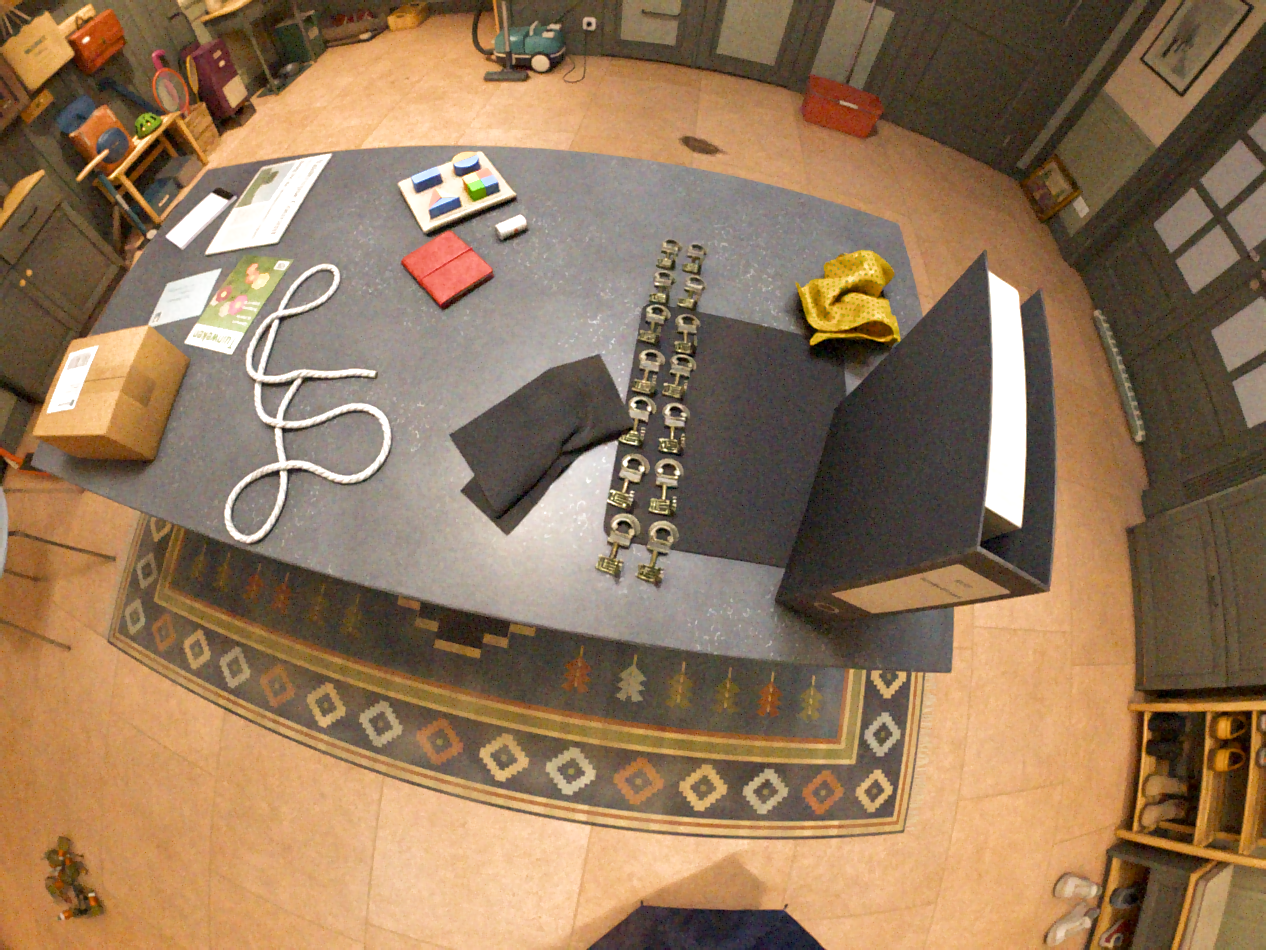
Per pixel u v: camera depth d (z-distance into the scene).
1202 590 0.944
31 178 0.899
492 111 2.046
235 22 1.627
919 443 0.324
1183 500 1.218
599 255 0.672
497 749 1.109
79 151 1.168
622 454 0.561
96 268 1.436
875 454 0.404
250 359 0.584
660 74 2.270
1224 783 0.653
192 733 1.028
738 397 0.595
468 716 1.133
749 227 0.715
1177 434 1.341
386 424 0.554
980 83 1.800
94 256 1.400
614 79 2.215
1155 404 1.480
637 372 0.600
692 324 0.624
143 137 1.485
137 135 1.466
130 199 1.696
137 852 0.837
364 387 0.581
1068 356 1.717
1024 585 0.213
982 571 0.225
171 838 0.887
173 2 1.249
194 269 0.660
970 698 1.184
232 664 1.116
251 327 0.612
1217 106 0.681
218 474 0.529
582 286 0.649
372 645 1.178
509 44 2.028
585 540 0.528
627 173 0.749
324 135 1.998
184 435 0.546
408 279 0.646
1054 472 0.230
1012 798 1.059
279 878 0.909
